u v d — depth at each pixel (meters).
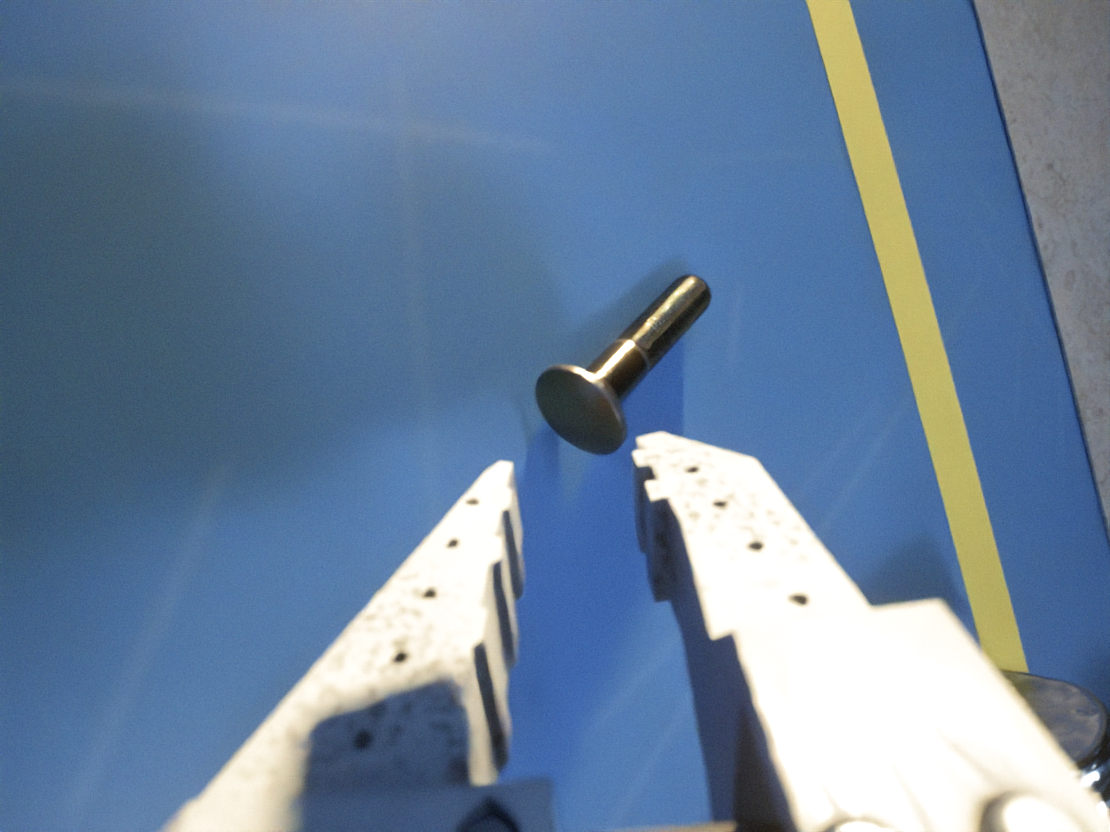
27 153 0.116
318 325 0.136
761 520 0.085
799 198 0.207
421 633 0.073
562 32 0.172
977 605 0.229
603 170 0.173
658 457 0.103
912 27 0.246
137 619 0.117
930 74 0.248
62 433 0.114
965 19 0.264
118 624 0.115
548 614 0.153
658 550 0.096
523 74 0.165
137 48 0.125
